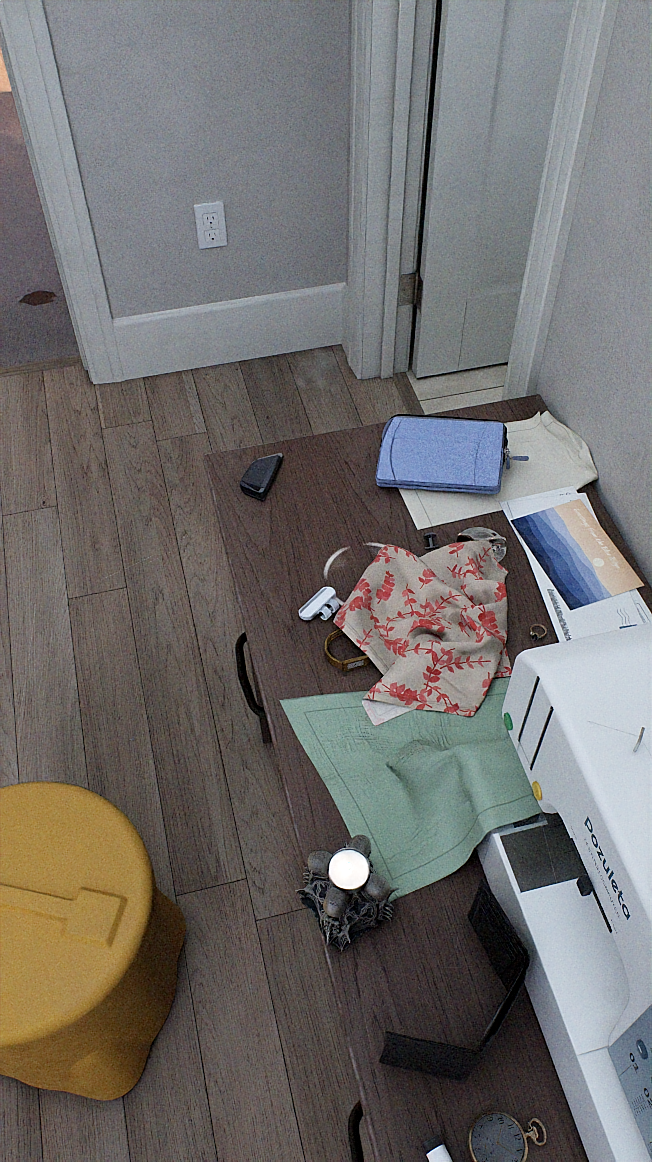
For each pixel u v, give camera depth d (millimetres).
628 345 1131
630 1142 738
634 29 990
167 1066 1534
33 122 1982
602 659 756
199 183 2184
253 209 2267
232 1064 1535
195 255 2323
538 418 1333
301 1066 1533
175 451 2376
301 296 2474
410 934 920
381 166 2075
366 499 1262
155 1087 1515
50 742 1888
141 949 1282
